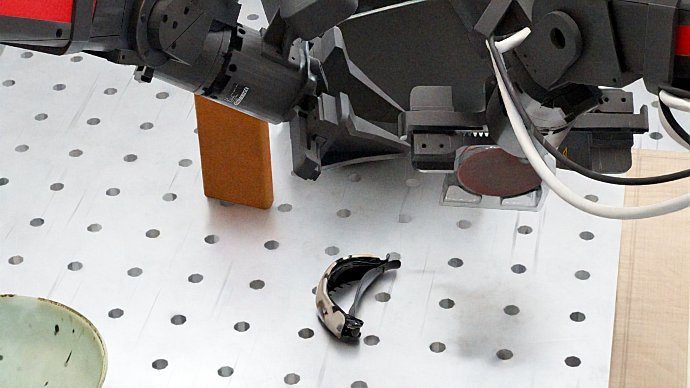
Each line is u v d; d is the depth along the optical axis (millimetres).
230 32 1084
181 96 1479
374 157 1142
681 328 1200
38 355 1157
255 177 1318
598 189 1345
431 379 1165
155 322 1224
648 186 1345
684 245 1280
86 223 1327
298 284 1256
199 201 1347
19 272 1278
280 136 1422
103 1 958
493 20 973
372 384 1162
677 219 1307
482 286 1247
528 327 1207
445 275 1259
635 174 1359
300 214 1329
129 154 1406
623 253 1274
